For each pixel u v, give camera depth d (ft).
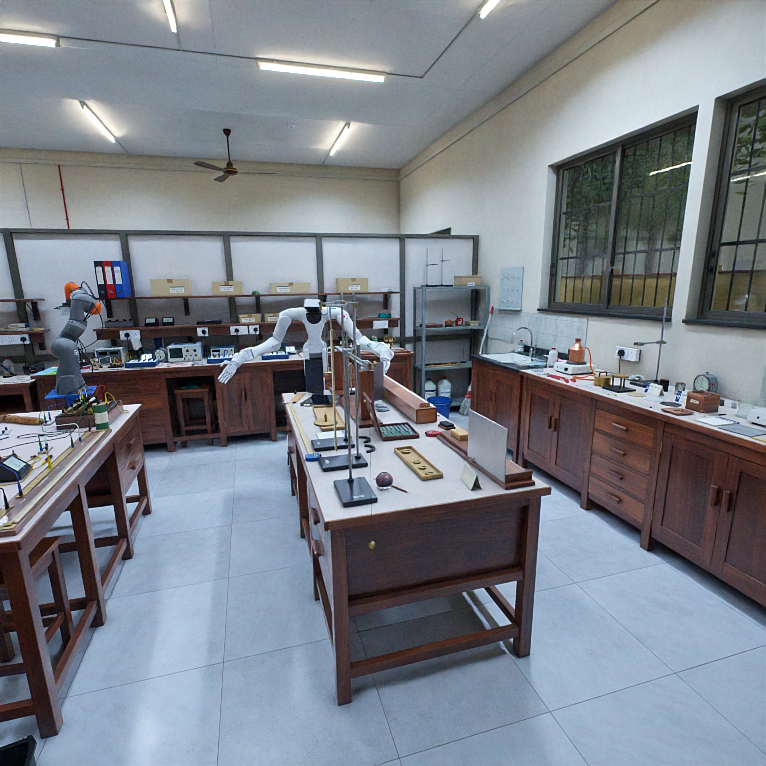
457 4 10.947
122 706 5.728
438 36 12.351
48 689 5.230
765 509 6.704
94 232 14.591
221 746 5.209
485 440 6.115
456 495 5.575
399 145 21.998
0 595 5.422
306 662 6.351
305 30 11.956
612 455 9.495
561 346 13.841
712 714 5.496
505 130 15.865
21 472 6.268
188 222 24.116
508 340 16.659
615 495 9.499
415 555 5.672
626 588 7.770
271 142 21.221
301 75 14.510
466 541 5.842
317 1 10.744
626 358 11.318
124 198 23.092
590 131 12.086
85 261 14.762
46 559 6.071
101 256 14.856
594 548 8.947
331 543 5.165
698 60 9.165
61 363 11.984
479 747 5.151
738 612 7.170
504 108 15.822
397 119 18.523
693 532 7.861
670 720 5.430
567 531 9.572
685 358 9.937
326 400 9.825
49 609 6.865
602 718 5.469
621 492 9.334
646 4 10.107
